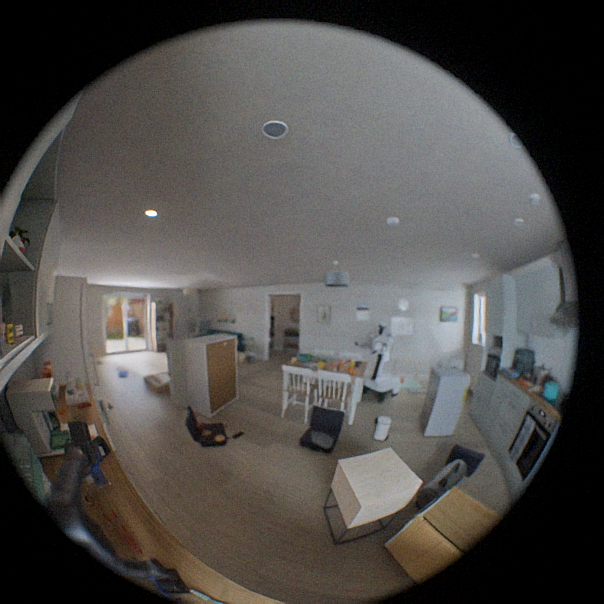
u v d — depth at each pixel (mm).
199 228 1550
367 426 2118
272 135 539
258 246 2154
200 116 381
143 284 4851
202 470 1327
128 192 765
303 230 1648
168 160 609
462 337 2941
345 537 589
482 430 1096
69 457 112
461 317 2957
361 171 728
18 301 223
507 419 629
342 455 1612
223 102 329
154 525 216
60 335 836
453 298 3065
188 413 1807
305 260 2739
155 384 3076
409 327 3701
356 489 637
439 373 1658
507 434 519
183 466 1319
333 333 4722
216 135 514
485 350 1554
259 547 557
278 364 5356
